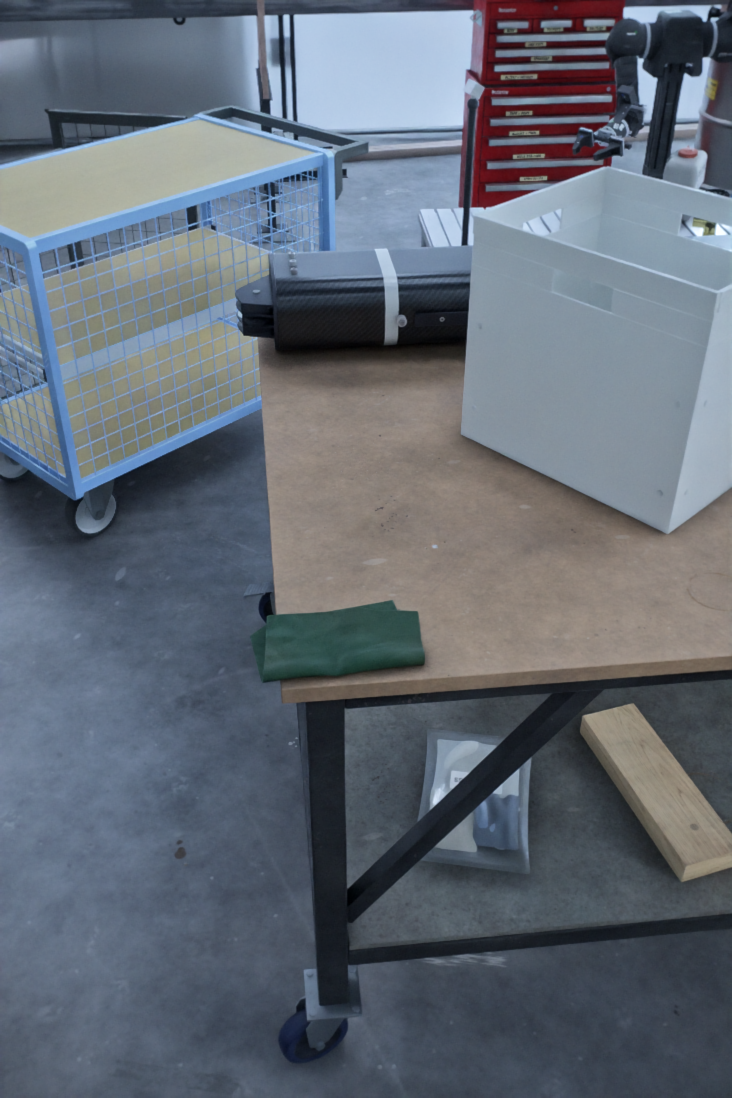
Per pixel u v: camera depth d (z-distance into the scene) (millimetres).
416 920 1699
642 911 1711
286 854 2190
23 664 2659
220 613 2817
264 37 4531
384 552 1494
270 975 1970
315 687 1276
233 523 3154
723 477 1584
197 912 2079
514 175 4666
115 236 5103
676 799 1840
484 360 1648
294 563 1474
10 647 2710
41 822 2259
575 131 4580
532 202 1618
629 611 1388
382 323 1939
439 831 1526
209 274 3231
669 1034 1876
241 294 1947
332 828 1482
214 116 3439
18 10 4559
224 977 1967
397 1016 1905
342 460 1694
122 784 2343
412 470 1669
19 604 2850
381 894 1601
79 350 2810
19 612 2823
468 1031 1882
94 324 2942
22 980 1964
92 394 3332
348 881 1759
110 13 4611
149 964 1989
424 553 1492
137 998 1934
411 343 1990
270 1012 1912
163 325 2935
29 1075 1820
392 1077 1816
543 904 1723
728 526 1543
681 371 1395
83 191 2801
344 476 1655
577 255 1434
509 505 1589
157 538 3093
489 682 1301
